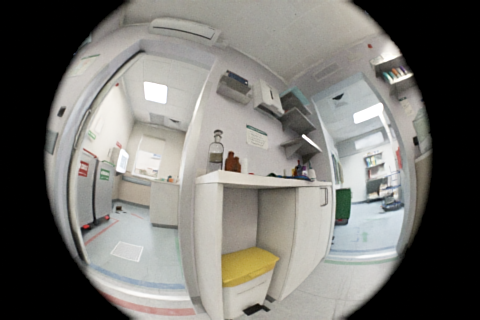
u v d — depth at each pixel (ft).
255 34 2.886
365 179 7.661
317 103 6.629
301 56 3.559
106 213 2.384
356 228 3.031
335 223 5.067
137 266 1.182
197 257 1.123
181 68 4.581
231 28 2.616
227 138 2.188
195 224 1.333
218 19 2.097
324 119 8.223
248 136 2.494
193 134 1.815
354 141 9.713
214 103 2.213
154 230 4.135
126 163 6.962
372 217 2.997
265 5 1.280
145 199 7.983
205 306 0.659
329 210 2.471
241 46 3.597
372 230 1.855
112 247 1.159
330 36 1.706
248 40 3.243
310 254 1.504
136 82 4.475
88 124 0.840
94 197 1.715
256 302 0.807
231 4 1.342
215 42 2.714
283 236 1.493
